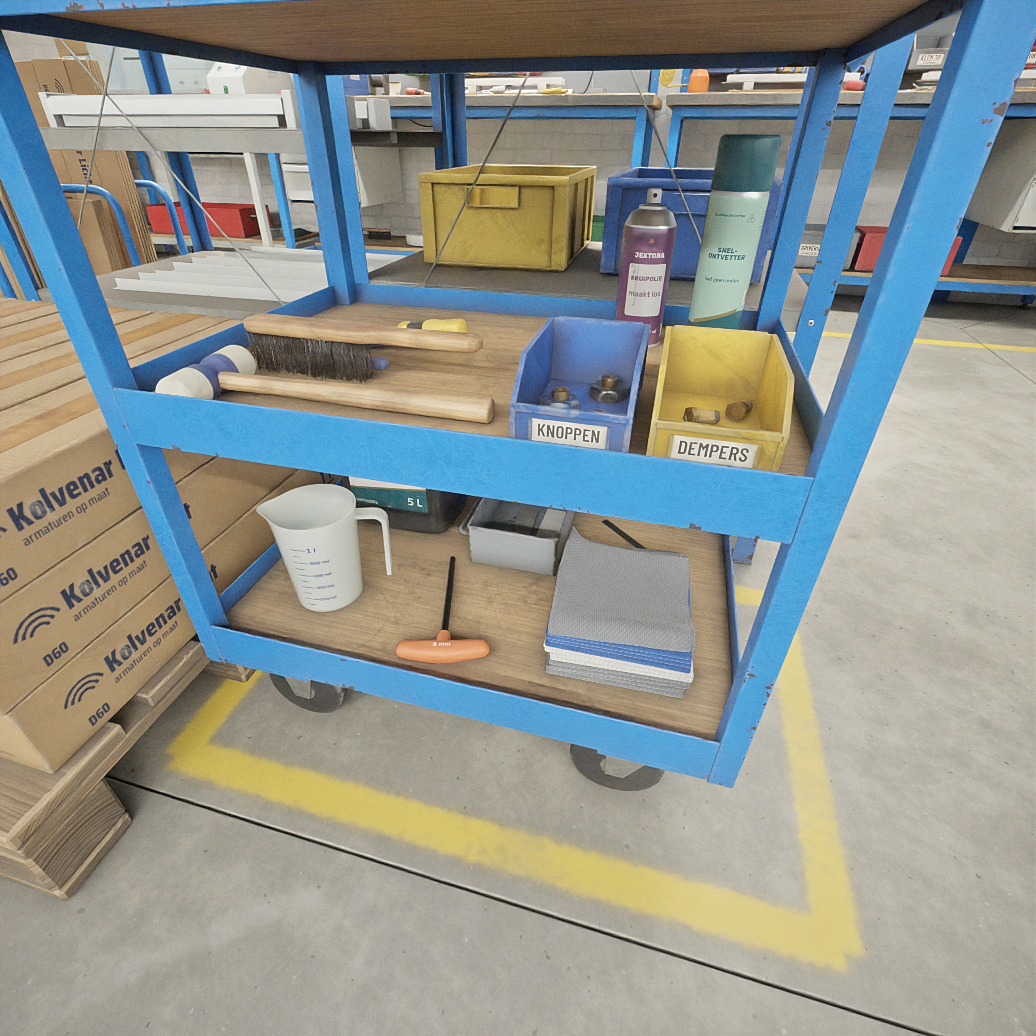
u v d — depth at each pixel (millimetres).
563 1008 584
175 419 540
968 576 1161
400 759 815
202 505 798
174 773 796
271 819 743
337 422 491
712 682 686
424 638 743
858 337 359
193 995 591
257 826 736
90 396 716
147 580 726
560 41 577
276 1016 578
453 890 675
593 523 965
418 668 702
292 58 725
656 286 700
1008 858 708
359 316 865
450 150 1435
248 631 752
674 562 761
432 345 577
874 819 748
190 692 911
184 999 589
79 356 530
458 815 749
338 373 660
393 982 601
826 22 471
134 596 710
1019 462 1569
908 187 316
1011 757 823
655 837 727
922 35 2528
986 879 688
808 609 1078
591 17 457
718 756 594
